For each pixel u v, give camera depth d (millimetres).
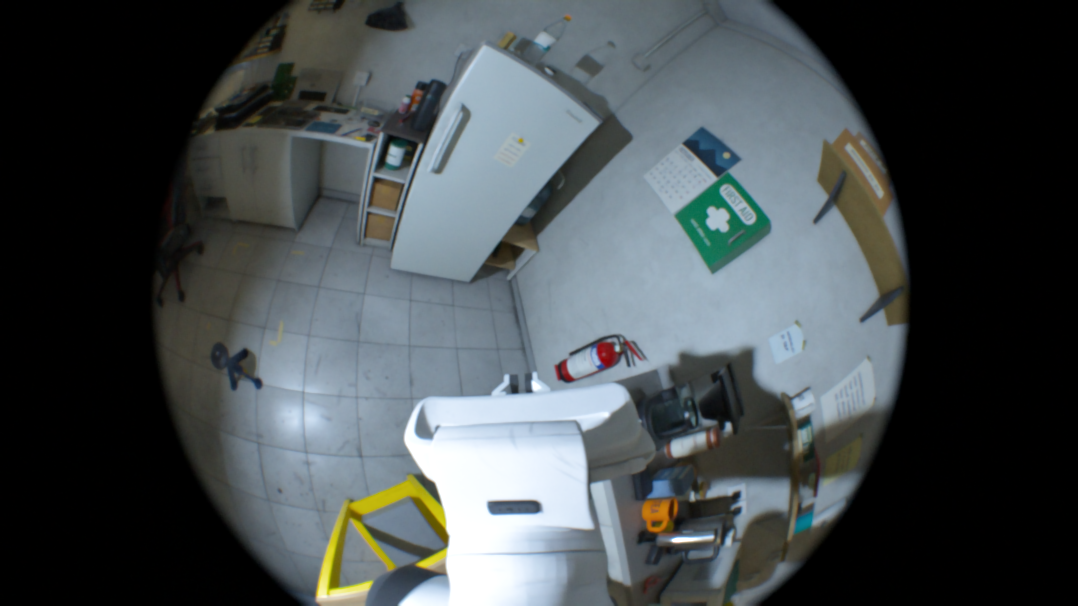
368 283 1192
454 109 624
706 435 555
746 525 314
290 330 762
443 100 977
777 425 418
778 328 505
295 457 498
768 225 496
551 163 927
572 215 1472
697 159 792
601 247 1254
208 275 371
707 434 554
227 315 467
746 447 496
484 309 1652
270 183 593
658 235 976
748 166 590
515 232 1621
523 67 533
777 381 471
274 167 545
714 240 663
